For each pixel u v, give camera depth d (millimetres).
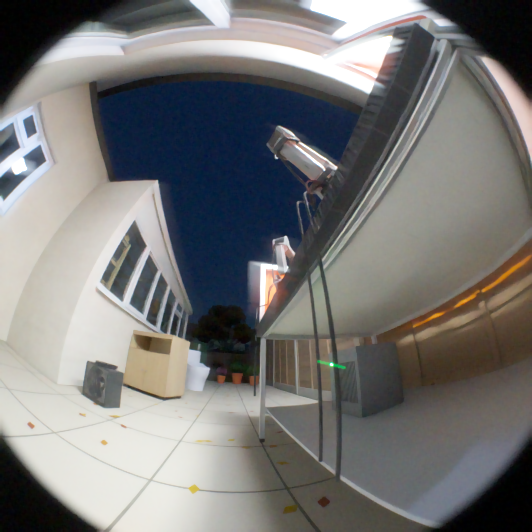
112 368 842
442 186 199
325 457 235
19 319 536
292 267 430
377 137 147
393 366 601
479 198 187
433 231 296
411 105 104
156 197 2049
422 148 157
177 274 3494
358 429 363
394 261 404
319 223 291
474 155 123
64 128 682
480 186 164
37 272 844
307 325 914
